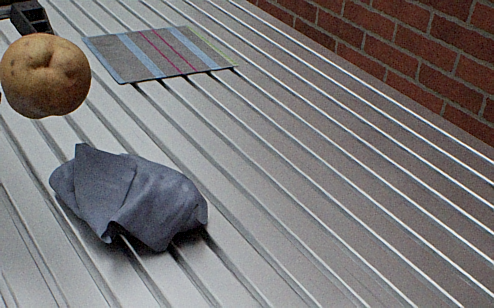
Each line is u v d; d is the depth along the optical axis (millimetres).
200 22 1099
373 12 1748
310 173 738
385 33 1732
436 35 1587
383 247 649
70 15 1085
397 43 1705
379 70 1791
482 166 776
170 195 602
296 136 805
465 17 1500
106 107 833
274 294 573
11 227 624
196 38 1035
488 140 1543
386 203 699
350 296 588
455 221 681
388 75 1767
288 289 580
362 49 1826
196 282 594
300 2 2003
